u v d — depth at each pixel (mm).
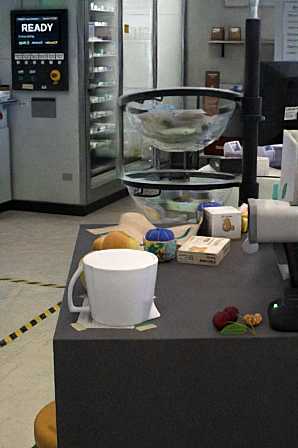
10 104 6175
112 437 1080
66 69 5949
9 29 6093
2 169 6248
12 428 2804
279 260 1086
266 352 1057
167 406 1071
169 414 1074
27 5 5988
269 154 2535
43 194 6315
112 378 1058
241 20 7905
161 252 1397
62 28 5875
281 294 1119
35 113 6174
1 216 6235
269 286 1270
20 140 6281
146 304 1099
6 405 2985
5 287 4435
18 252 5173
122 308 1080
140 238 1543
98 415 1071
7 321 3894
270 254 1461
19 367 3341
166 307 1170
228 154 2611
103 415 1071
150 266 1083
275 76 2345
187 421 1078
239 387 1068
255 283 1286
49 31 5918
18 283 4510
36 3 5956
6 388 3134
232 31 7827
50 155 6211
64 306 1173
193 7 8057
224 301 1197
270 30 7821
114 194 6778
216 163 2360
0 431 2780
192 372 1060
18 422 2850
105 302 1081
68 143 6128
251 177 1931
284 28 5374
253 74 1870
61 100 6066
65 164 6180
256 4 1837
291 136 1277
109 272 1062
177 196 2097
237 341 1051
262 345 1054
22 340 3647
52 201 6299
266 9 7786
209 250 1400
